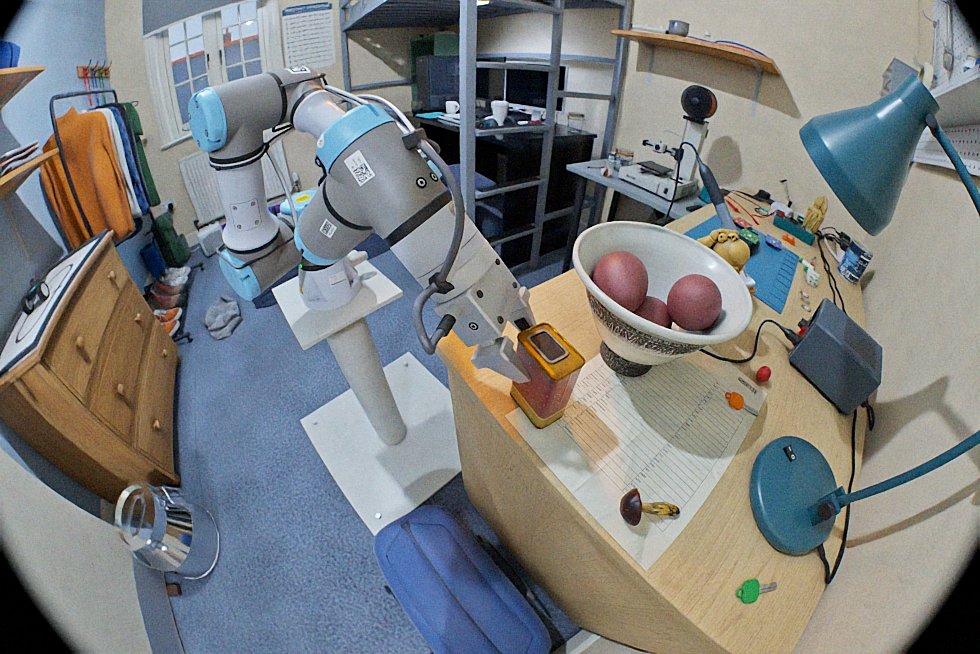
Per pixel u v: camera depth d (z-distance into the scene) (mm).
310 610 526
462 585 499
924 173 245
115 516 340
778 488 203
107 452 441
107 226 779
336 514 789
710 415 304
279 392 1119
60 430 290
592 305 306
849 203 141
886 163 102
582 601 389
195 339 1283
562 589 459
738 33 790
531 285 1709
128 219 850
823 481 189
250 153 286
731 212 803
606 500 243
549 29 1565
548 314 436
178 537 453
